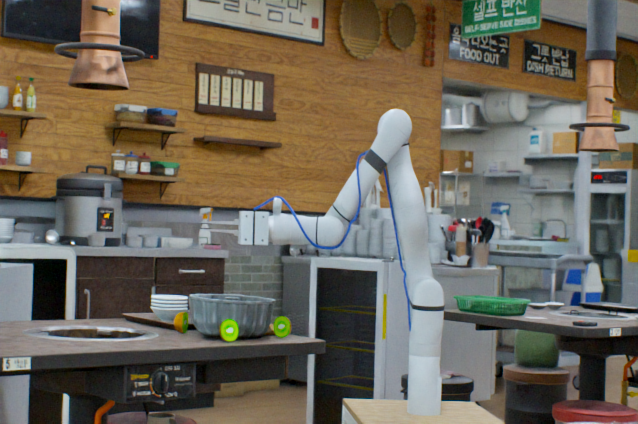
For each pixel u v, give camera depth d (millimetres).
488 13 8013
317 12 8461
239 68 8003
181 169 7689
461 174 14312
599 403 4433
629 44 11218
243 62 8025
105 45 3144
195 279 6948
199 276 6967
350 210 3173
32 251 5133
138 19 7339
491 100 13698
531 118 13680
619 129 4930
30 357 2707
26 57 6928
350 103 8707
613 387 8857
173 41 7633
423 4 9226
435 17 9229
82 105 7187
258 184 8126
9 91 6859
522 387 5444
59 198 6677
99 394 2981
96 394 2993
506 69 9977
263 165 8155
